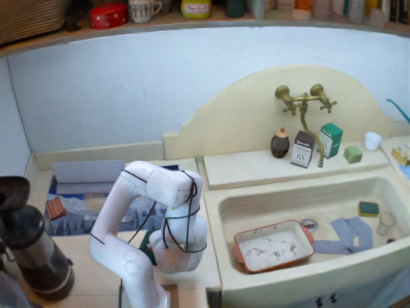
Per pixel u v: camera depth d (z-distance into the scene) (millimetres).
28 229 801
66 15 784
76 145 1397
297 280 1060
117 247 774
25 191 774
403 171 1402
